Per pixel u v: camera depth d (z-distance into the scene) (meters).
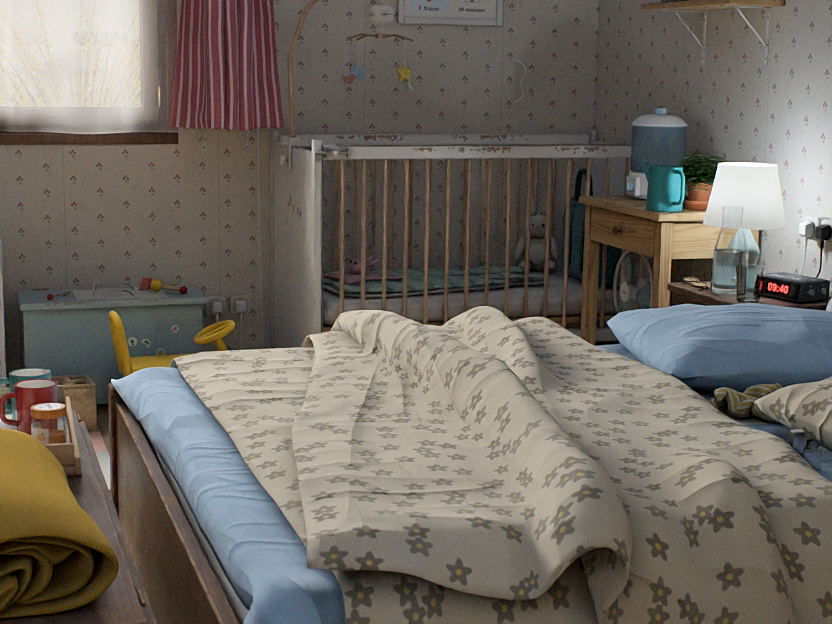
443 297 4.639
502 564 1.755
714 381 2.829
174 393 2.816
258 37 4.741
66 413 2.769
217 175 4.946
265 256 5.050
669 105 4.795
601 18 5.270
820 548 1.877
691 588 1.801
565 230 4.693
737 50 4.366
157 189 4.889
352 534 1.762
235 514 2.067
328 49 4.993
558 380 2.659
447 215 4.548
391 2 5.035
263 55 4.749
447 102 5.164
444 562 1.745
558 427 2.048
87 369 4.629
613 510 1.756
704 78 4.564
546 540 1.764
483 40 5.166
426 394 2.525
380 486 1.995
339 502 1.914
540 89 5.269
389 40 5.056
